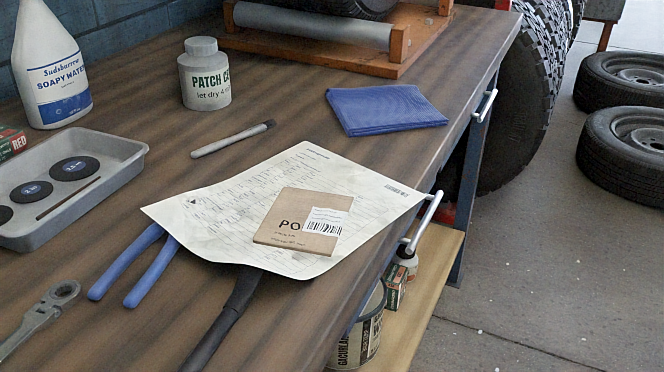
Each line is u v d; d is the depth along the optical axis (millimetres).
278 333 520
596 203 2267
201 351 482
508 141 1804
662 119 2525
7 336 510
